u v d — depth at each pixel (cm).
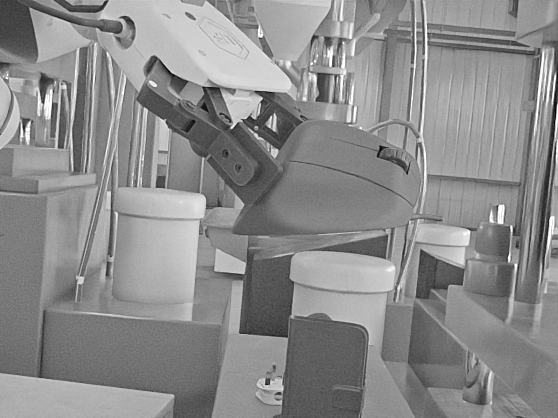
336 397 88.1
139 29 54.0
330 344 88.3
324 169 52.2
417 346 264.4
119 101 259.9
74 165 621.6
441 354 231.0
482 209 1674.8
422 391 241.7
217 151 51.6
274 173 50.7
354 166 52.5
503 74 1658.0
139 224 269.7
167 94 50.7
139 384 250.1
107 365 249.5
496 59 1655.7
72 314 248.2
